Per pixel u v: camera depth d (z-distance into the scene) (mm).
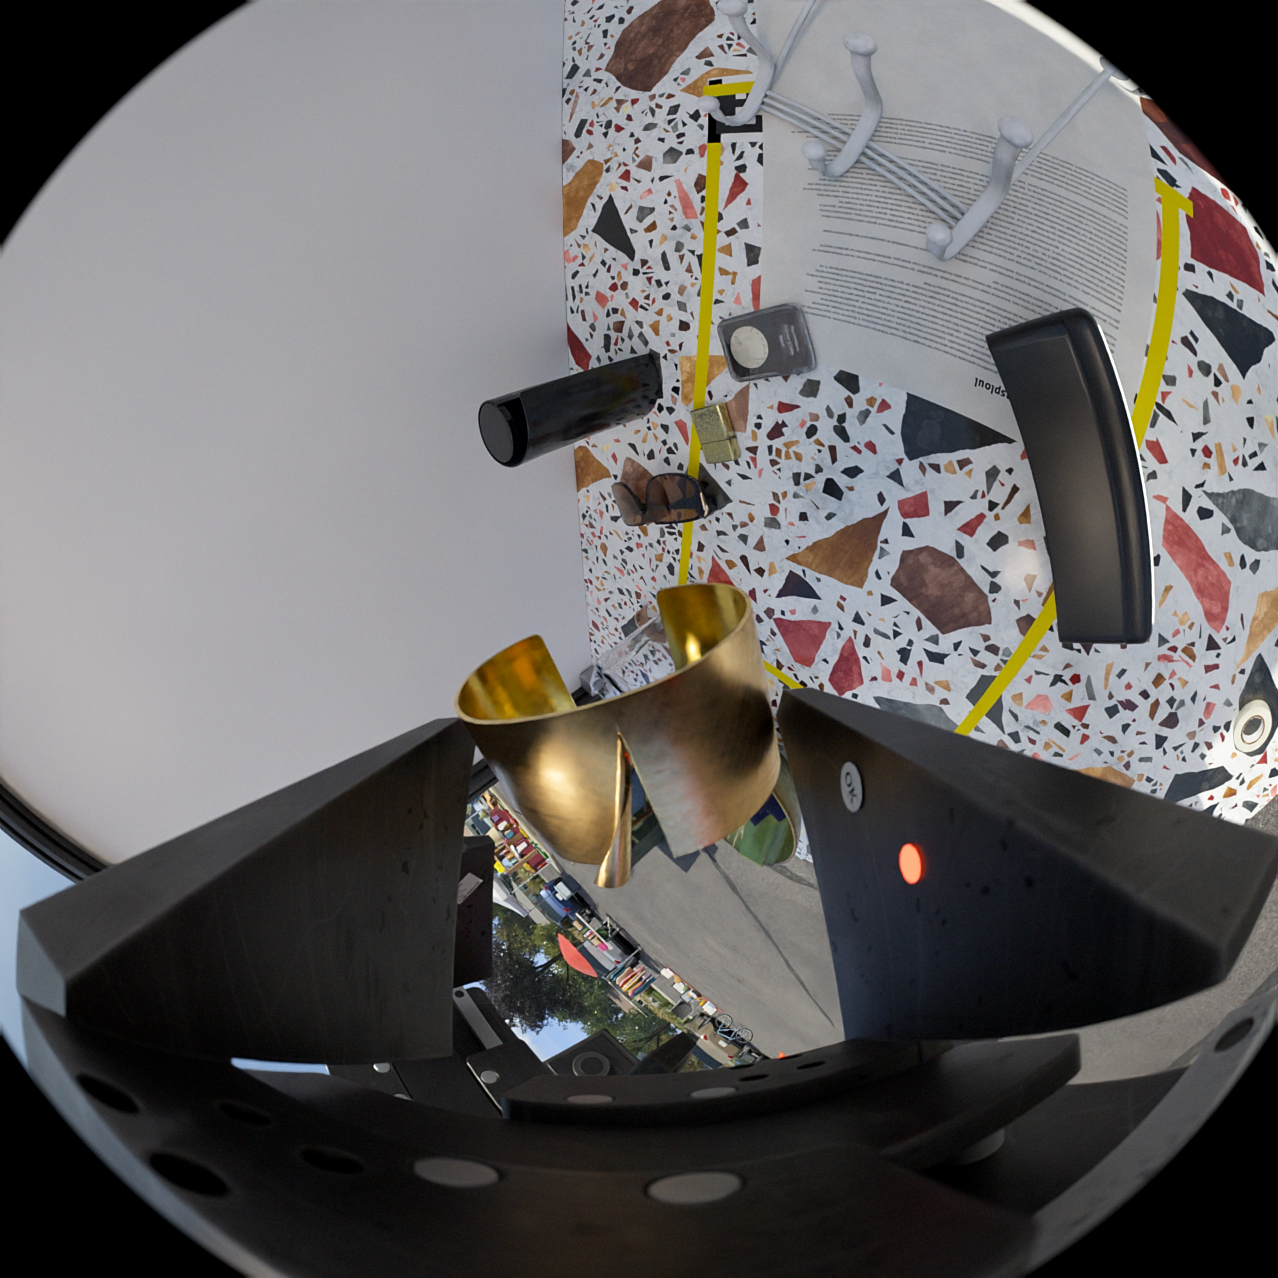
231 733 406
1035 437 148
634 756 78
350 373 331
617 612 749
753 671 87
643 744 77
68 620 183
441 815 80
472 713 98
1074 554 158
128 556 230
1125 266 77
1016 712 315
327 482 377
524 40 144
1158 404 114
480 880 132
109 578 218
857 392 295
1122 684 216
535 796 85
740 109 175
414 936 59
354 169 187
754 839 682
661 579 616
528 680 115
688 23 109
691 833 87
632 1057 175
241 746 425
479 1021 129
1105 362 96
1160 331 84
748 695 85
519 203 320
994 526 266
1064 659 258
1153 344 94
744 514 453
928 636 360
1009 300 164
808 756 83
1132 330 103
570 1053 176
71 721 204
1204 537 118
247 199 137
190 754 363
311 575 415
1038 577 253
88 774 231
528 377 480
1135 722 211
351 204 214
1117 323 109
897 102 103
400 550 490
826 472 358
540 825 91
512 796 91
